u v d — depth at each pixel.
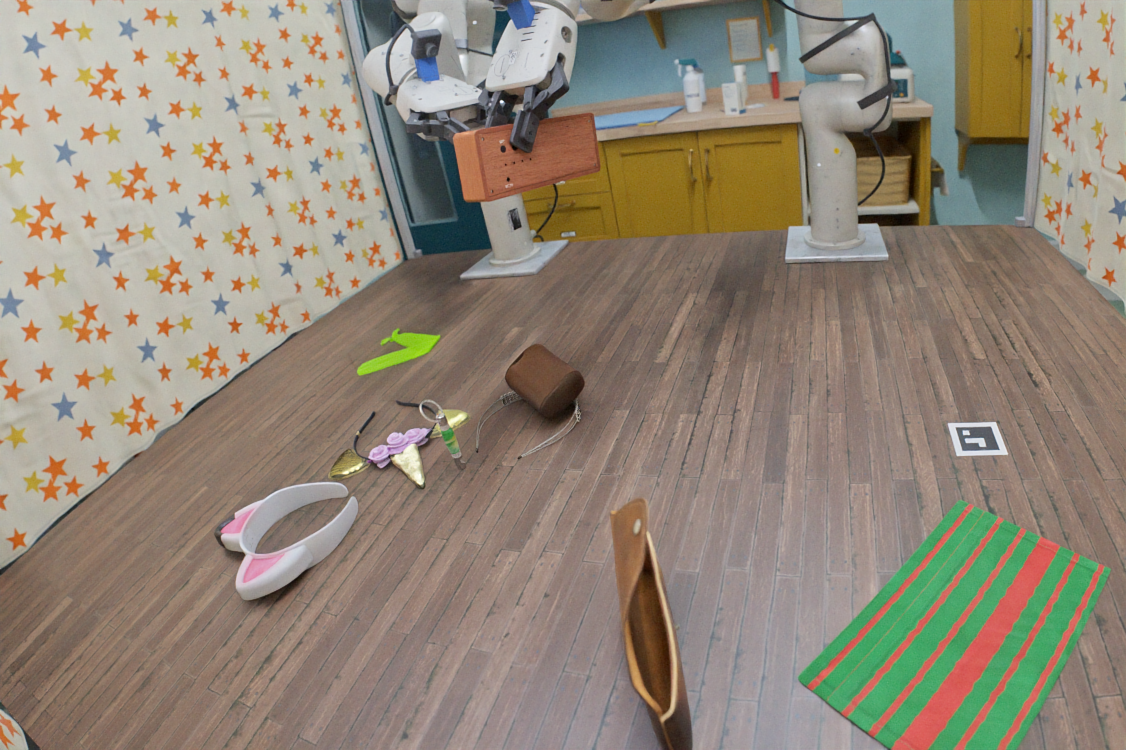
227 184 0.927
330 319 1.150
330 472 0.654
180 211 0.829
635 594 0.447
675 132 2.149
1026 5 1.918
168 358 0.818
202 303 0.886
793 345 0.808
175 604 0.459
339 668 0.404
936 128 2.469
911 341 0.776
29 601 0.439
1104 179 0.792
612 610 0.452
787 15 2.358
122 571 0.498
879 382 0.699
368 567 0.510
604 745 0.345
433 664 0.410
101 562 0.510
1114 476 0.489
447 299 1.149
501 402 0.766
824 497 0.540
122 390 0.717
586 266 1.208
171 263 0.814
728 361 0.792
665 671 0.393
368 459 0.672
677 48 2.515
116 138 0.687
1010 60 2.042
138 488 0.648
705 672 0.391
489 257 1.296
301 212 1.112
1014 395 0.633
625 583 0.330
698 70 2.447
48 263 0.589
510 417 0.731
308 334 1.091
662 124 2.102
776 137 2.071
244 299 0.979
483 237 2.425
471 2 1.010
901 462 0.567
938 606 0.408
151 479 0.667
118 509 0.604
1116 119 0.735
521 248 1.257
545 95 0.592
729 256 1.154
